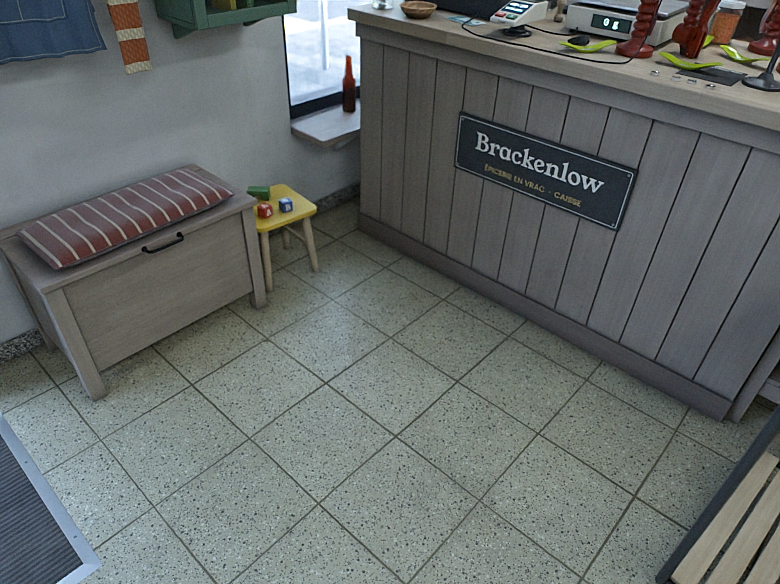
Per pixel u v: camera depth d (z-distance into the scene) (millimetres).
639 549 1357
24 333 1794
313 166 2441
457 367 1832
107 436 1572
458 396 1733
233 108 2011
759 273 1421
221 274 1833
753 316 1481
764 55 1573
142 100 1751
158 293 1678
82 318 1525
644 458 1570
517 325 2009
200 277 1772
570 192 1682
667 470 1540
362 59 2030
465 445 1587
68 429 1586
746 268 1439
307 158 2393
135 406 1661
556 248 1821
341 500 1439
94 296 1523
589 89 1491
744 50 1609
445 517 1410
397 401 1709
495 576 1296
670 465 1553
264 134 2166
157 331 1739
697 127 1350
